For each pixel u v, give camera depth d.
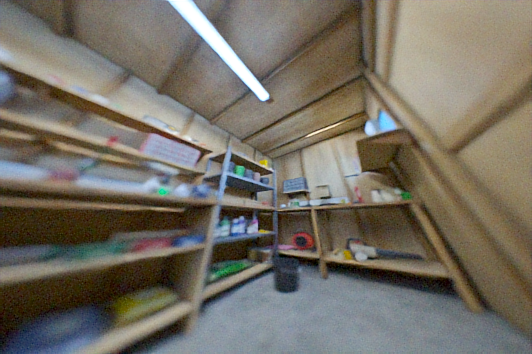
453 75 0.491
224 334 0.639
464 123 0.498
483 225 0.612
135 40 1.043
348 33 1.069
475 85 0.434
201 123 1.745
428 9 0.489
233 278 1.046
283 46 1.126
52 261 0.501
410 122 0.798
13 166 0.664
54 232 0.717
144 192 0.644
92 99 0.834
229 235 1.307
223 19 0.961
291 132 2.198
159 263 1.008
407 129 0.946
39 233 0.684
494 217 0.498
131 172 1.042
